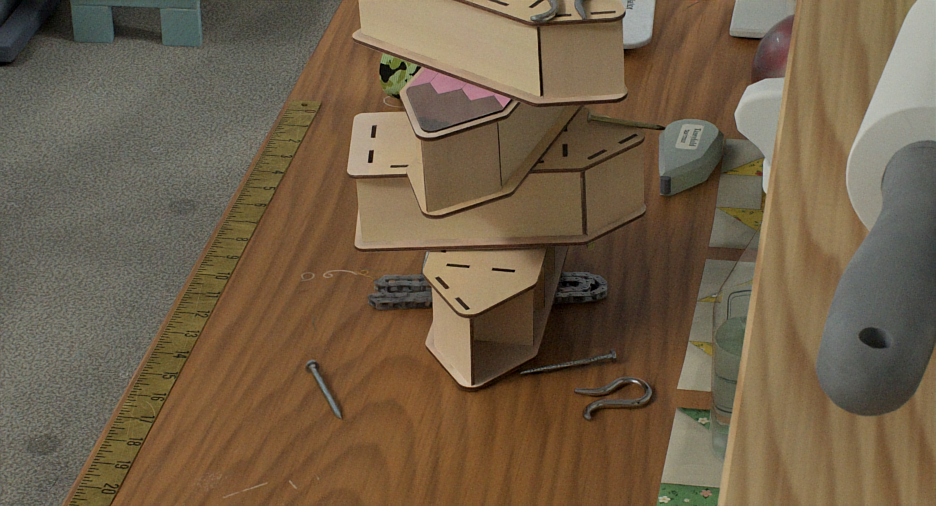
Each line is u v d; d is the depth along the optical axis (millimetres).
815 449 650
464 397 1521
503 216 1541
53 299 3412
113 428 1495
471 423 1495
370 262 1671
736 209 1727
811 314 711
